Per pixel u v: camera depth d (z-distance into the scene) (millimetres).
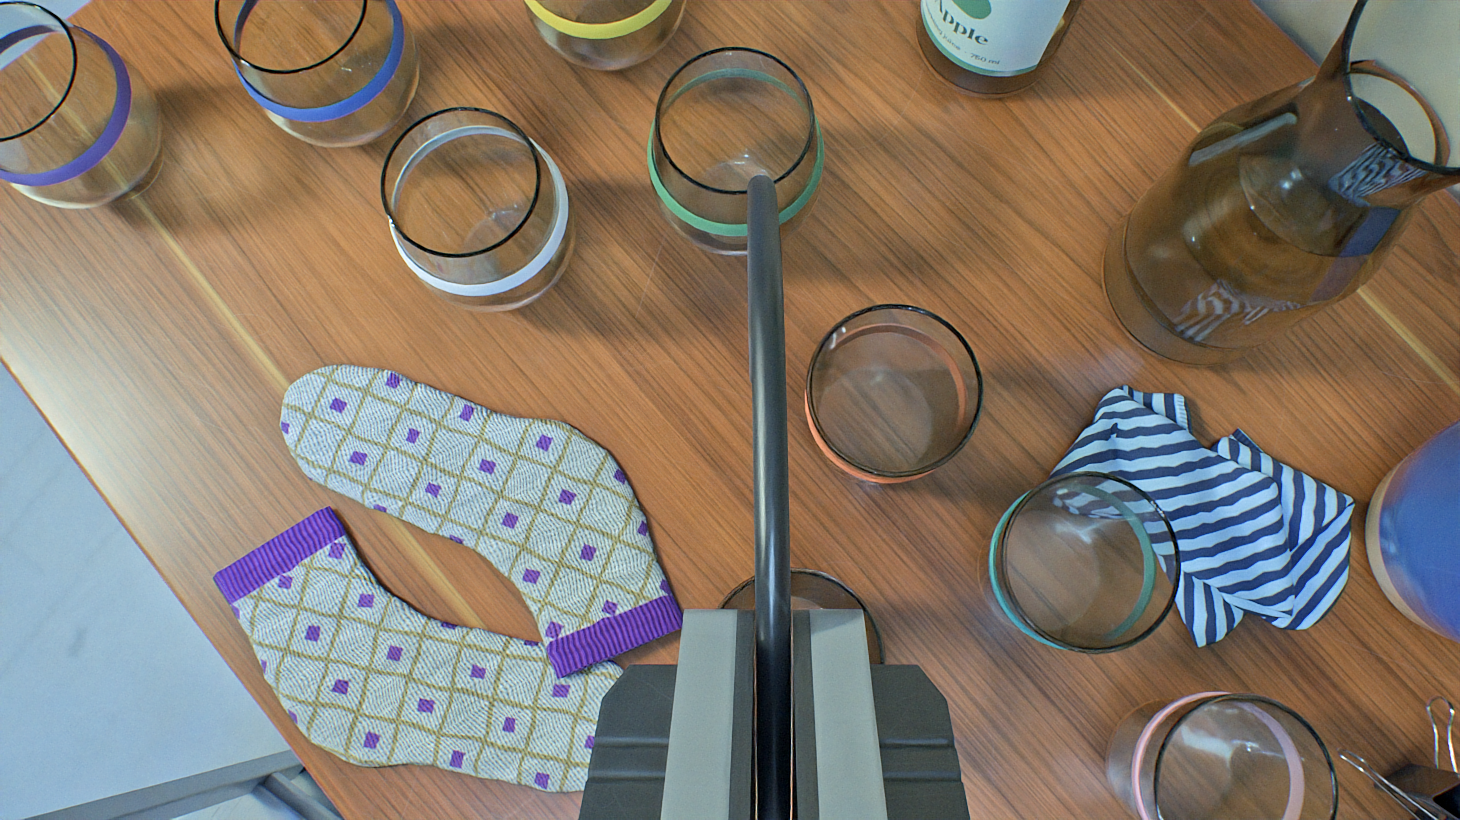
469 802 560
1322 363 602
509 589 580
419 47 636
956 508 588
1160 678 571
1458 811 523
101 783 1381
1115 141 626
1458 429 523
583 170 622
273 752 1389
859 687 103
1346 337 605
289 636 568
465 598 579
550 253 539
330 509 583
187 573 581
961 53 589
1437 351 604
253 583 573
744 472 591
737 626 112
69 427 595
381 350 603
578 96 631
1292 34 660
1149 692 570
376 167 623
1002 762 564
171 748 1390
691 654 108
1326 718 568
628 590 572
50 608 1422
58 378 600
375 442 586
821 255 613
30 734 1392
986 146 625
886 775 100
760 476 110
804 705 101
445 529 579
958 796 97
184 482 590
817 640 110
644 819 95
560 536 577
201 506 587
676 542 584
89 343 604
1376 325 606
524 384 600
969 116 629
